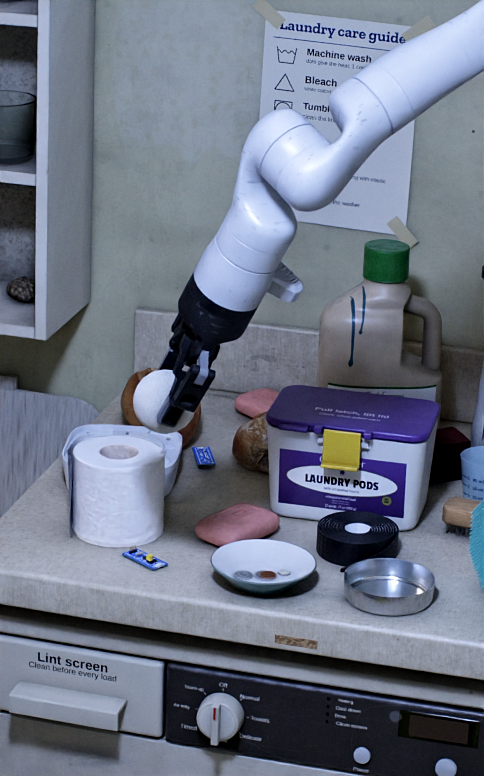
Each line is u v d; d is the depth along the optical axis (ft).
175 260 9.902
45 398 10.184
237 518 8.457
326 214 9.633
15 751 8.511
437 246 9.556
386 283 9.095
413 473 8.504
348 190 9.571
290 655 8.117
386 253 9.045
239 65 9.529
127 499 8.323
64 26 9.243
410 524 8.601
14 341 10.245
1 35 9.755
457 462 9.118
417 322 9.693
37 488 8.883
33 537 8.444
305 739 8.134
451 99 9.329
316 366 9.818
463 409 9.699
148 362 10.029
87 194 9.821
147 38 9.600
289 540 8.506
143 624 8.078
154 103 9.688
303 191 7.056
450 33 7.185
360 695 8.022
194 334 7.578
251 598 8.023
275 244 7.265
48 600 8.153
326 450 8.491
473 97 9.301
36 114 9.833
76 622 8.302
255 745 8.199
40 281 9.452
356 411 8.647
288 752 8.172
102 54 9.678
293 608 7.958
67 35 9.294
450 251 9.548
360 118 7.108
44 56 9.117
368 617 7.911
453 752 7.989
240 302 7.400
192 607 8.000
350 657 7.896
